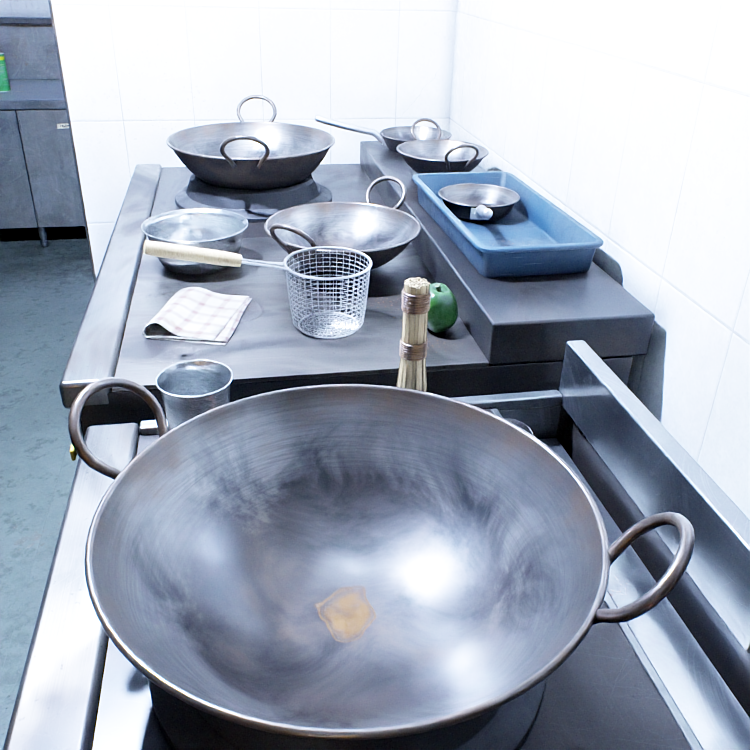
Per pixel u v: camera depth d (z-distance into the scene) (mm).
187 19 2124
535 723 699
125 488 736
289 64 2228
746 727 776
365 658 721
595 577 648
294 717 599
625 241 1363
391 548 836
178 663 617
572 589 668
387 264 1585
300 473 874
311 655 720
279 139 2065
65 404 1123
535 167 1742
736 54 1036
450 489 854
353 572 819
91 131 2216
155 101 2209
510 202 1673
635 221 1324
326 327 1256
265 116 2285
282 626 748
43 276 3775
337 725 589
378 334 1299
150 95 2199
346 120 2334
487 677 633
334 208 1651
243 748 642
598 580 640
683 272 1192
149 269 1527
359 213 1650
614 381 1061
